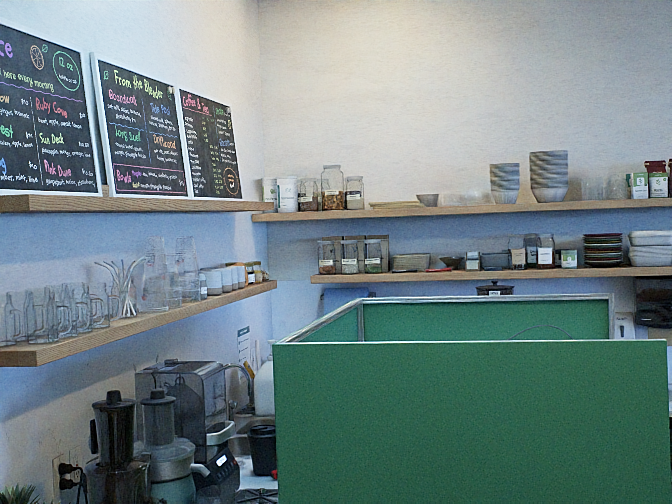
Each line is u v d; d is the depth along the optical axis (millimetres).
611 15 4641
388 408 2293
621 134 4655
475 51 4775
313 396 2329
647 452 2178
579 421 2205
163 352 3490
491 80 4766
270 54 4983
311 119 4954
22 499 2008
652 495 2180
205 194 3885
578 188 4705
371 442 2305
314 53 4937
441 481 2275
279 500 2363
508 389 2234
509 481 2243
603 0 4646
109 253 3084
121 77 3183
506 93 4754
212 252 4120
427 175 4848
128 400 2405
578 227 4713
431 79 4824
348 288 4851
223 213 4291
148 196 3272
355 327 3498
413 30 4832
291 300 5004
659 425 2170
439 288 4848
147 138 3343
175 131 3634
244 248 4603
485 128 4782
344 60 4907
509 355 2231
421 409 2277
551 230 4739
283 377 2342
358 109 4904
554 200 4508
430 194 4687
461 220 4824
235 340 4373
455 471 2267
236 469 3027
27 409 2524
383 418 2296
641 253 4397
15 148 2446
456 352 2255
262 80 4997
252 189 4775
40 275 2637
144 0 3447
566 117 4702
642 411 2176
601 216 4689
